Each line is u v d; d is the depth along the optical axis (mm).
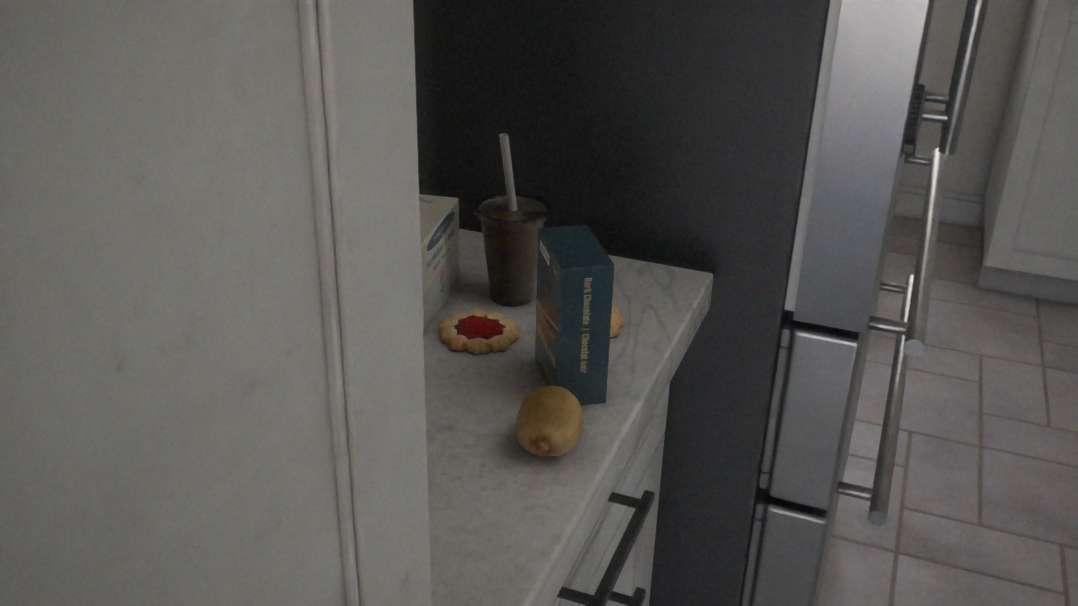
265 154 319
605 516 940
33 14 228
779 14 957
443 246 936
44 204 241
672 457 1208
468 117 1119
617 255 1123
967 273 3231
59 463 261
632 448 817
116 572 290
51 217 244
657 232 1094
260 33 306
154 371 289
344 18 332
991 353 2780
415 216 407
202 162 292
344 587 427
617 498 899
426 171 1166
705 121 1025
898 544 2077
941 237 3483
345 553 419
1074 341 2851
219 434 324
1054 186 2875
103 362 269
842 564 2018
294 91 328
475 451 755
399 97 377
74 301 255
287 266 342
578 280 762
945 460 2336
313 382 373
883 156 977
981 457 2353
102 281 263
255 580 360
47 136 238
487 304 964
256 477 349
